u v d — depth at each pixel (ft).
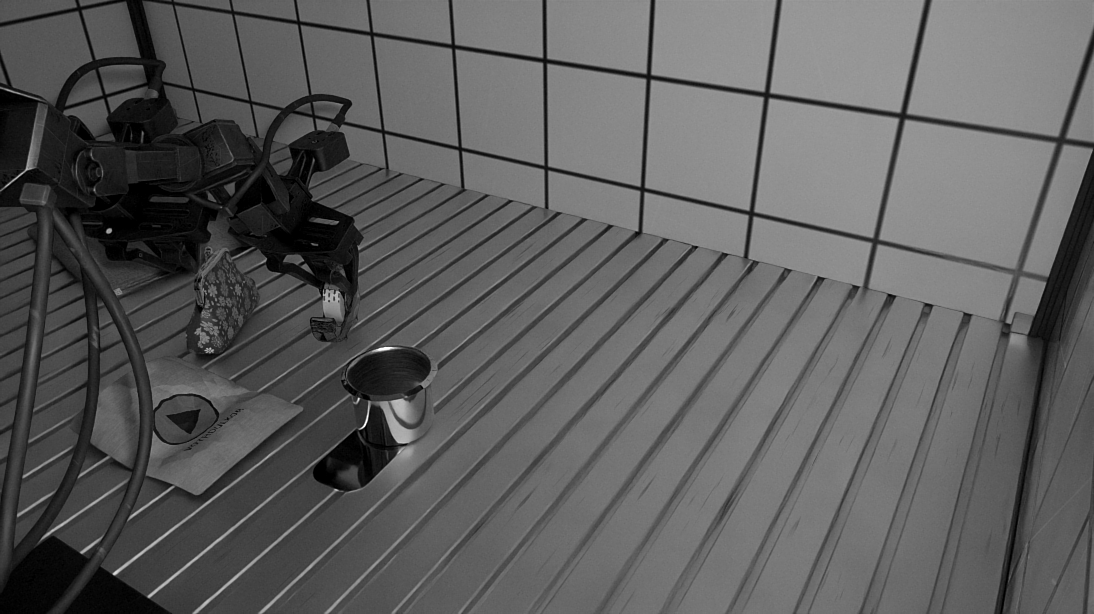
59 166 1.441
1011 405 2.703
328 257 2.709
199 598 2.077
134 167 1.853
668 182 3.616
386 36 4.074
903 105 2.971
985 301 3.132
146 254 2.722
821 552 2.218
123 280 3.378
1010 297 3.078
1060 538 1.542
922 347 2.992
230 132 2.239
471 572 2.139
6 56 4.430
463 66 3.912
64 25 4.644
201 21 4.735
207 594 2.087
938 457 2.494
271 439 2.593
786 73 3.137
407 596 2.078
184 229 2.472
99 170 1.544
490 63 3.824
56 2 4.575
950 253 3.120
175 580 2.146
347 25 4.174
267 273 3.507
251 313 3.246
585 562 2.164
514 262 3.570
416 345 3.043
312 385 2.831
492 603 2.056
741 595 2.118
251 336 3.096
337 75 4.366
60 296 3.359
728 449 2.534
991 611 2.022
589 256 3.611
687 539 2.228
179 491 2.401
